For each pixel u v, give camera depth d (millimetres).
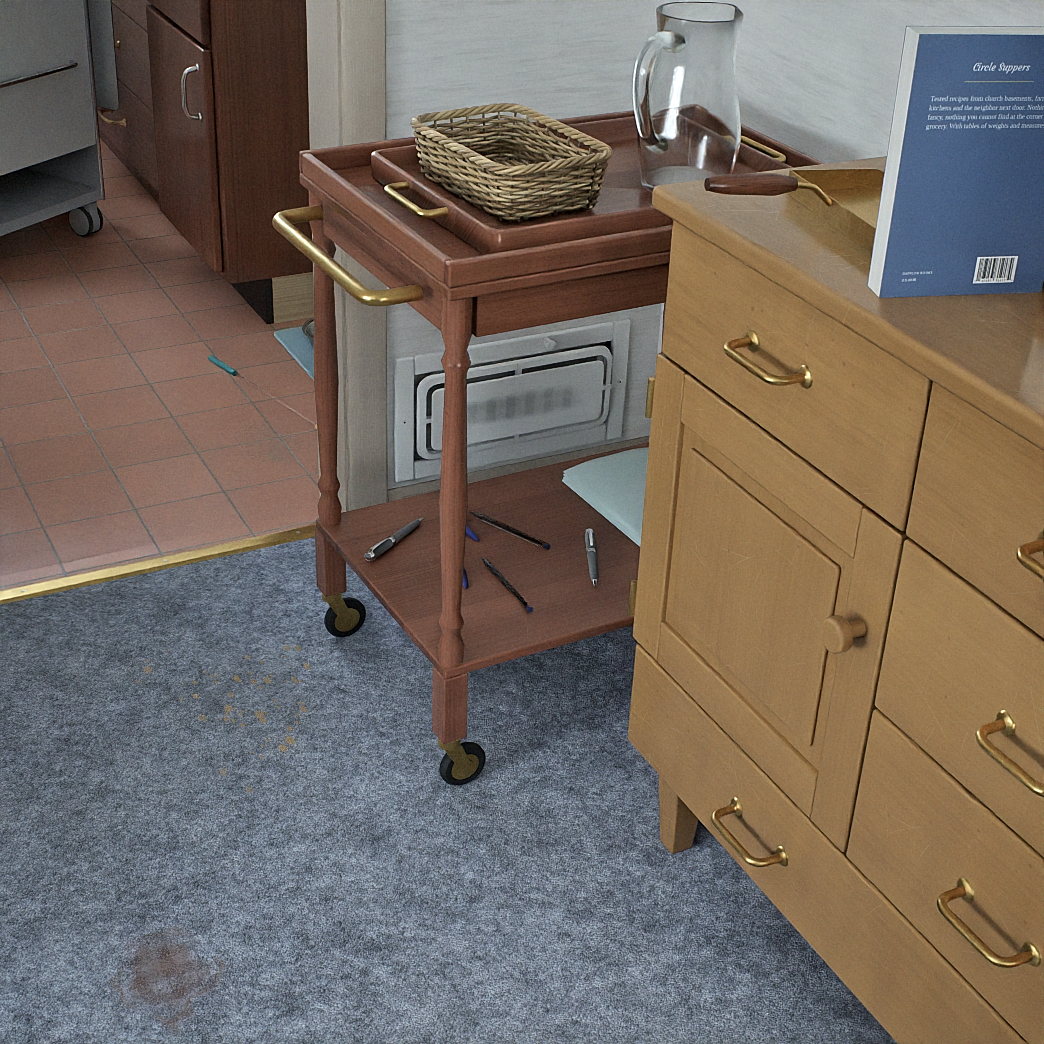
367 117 2257
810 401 1457
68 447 2848
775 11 2232
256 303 3377
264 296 3317
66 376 3094
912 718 1415
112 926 1854
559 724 2219
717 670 1719
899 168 1312
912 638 1392
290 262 3300
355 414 2484
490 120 2037
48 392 3032
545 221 1884
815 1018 1778
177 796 2056
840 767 1532
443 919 1888
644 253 1820
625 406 2737
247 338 3278
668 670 1803
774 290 1472
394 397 2509
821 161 2061
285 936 1853
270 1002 1766
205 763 2115
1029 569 1186
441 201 1855
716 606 1682
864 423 1392
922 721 1403
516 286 1755
